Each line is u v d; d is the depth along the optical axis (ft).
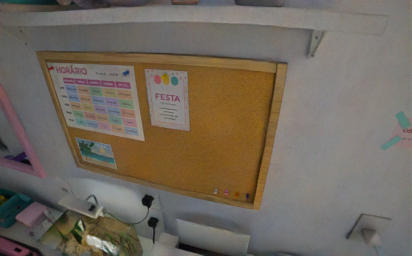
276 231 2.209
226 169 1.885
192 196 2.152
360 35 1.177
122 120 1.926
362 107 1.373
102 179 2.583
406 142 1.396
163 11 0.782
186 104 1.667
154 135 1.912
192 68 1.515
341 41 1.222
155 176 2.182
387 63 1.206
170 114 1.751
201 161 1.914
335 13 0.641
